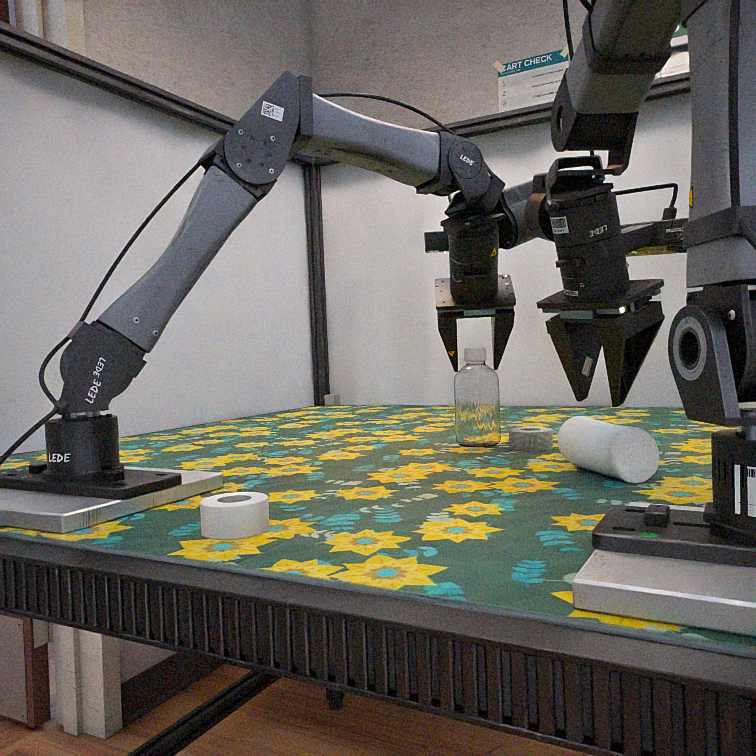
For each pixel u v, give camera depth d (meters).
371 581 0.407
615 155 0.653
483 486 0.665
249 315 1.525
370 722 1.654
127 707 1.699
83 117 1.160
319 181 1.700
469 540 0.484
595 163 0.702
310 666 0.385
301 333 1.682
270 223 1.592
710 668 0.294
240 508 0.510
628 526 0.410
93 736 1.650
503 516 0.547
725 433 0.399
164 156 1.311
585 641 0.323
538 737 0.320
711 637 0.317
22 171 1.056
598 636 0.328
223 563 0.453
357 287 1.683
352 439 1.047
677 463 0.749
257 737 1.611
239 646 0.408
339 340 1.719
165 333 1.302
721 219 0.377
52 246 1.098
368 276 1.666
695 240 0.404
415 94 2.272
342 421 1.315
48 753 1.591
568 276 0.662
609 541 0.395
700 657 0.304
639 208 1.361
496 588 0.387
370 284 1.664
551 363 1.463
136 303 0.656
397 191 1.617
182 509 0.617
